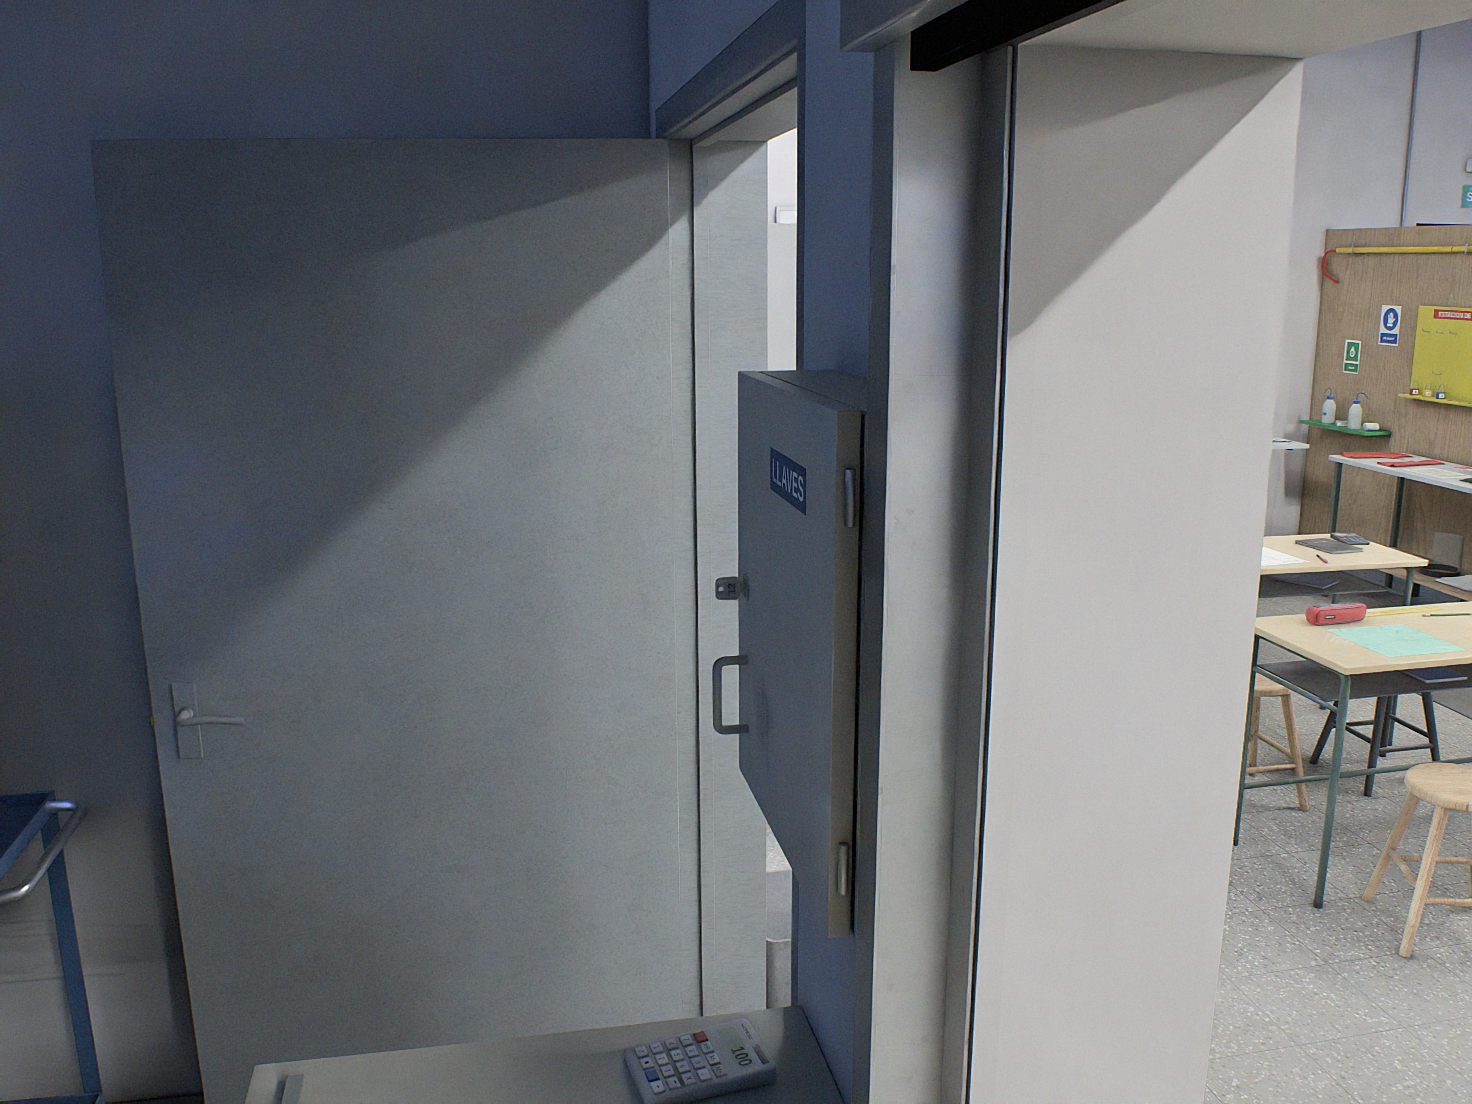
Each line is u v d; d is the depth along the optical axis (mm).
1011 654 841
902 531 855
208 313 2123
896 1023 945
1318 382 7599
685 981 2615
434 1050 1362
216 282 2114
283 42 2187
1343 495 7425
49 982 2488
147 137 2178
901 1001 941
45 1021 2504
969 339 833
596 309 2228
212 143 2063
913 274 816
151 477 2169
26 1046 2508
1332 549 4681
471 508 2273
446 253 2165
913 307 821
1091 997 919
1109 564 840
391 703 2331
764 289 2319
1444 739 4797
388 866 2403
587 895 2484
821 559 898
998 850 874
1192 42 736
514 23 2256
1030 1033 916
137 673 2385
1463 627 3695
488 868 2437
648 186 2194
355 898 2407
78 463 2279
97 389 2256
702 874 2552
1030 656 844
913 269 815
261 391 2167
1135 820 891
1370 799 4264
